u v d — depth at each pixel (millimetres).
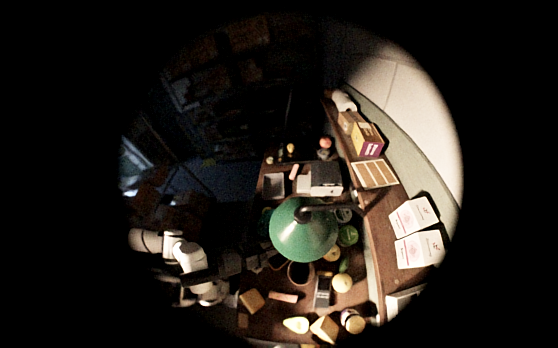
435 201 183
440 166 184
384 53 276
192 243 303
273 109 1551
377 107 389
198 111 1697
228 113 1622
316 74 1182
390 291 158
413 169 252
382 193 290
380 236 228
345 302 400
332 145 1033
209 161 2564
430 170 198
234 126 1901
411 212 181
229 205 1821
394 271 178
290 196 776
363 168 345
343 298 413
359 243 554
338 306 395
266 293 463
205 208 1557
